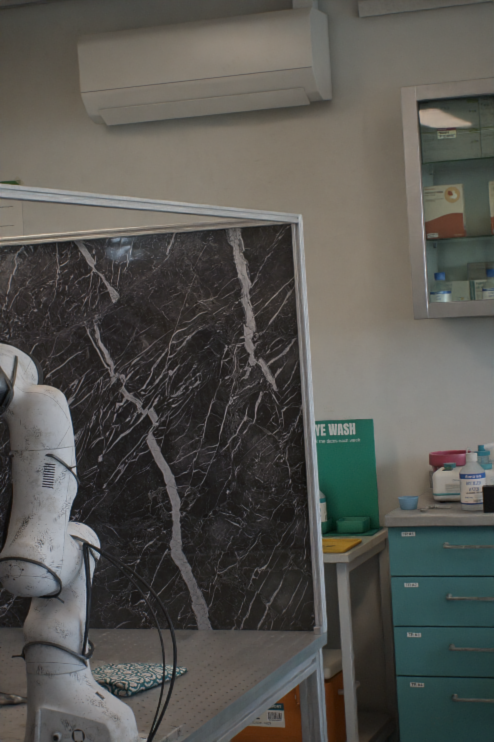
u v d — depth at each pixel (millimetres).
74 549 2750
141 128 5382
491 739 4523
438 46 5033
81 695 2733
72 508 3902
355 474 5097
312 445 3666
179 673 3333
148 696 3188
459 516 4493
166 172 5363
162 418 3807
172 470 3807
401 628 4590
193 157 5327
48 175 5507
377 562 5205
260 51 5012
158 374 3803
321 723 3668
